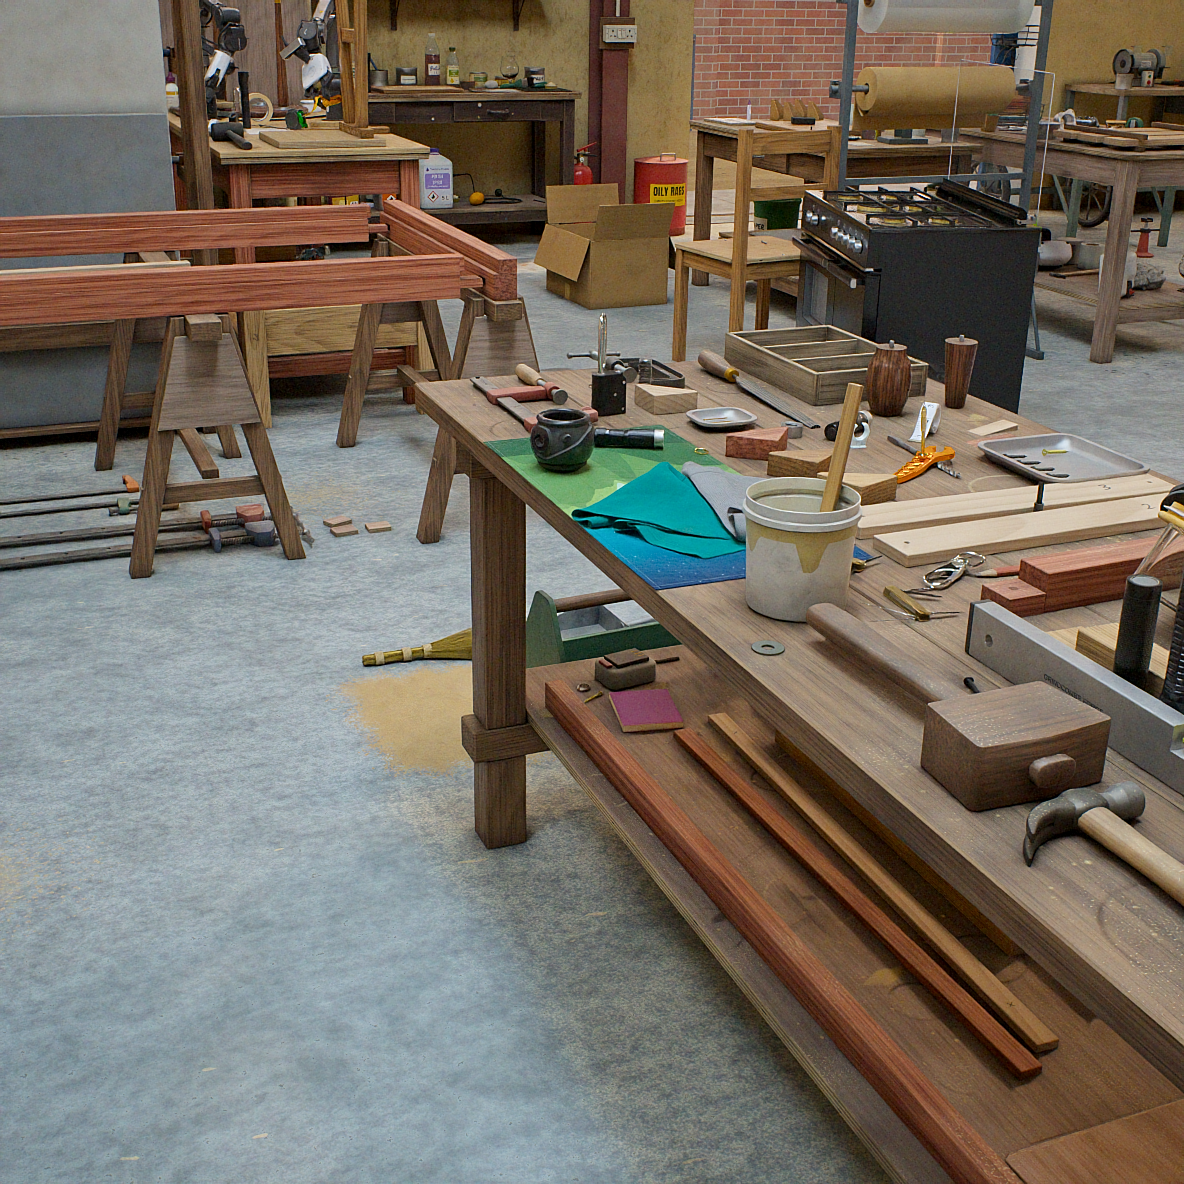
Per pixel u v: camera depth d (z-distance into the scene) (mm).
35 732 2867
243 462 4475
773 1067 2015
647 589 1602
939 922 1895
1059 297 7079
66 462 4446
